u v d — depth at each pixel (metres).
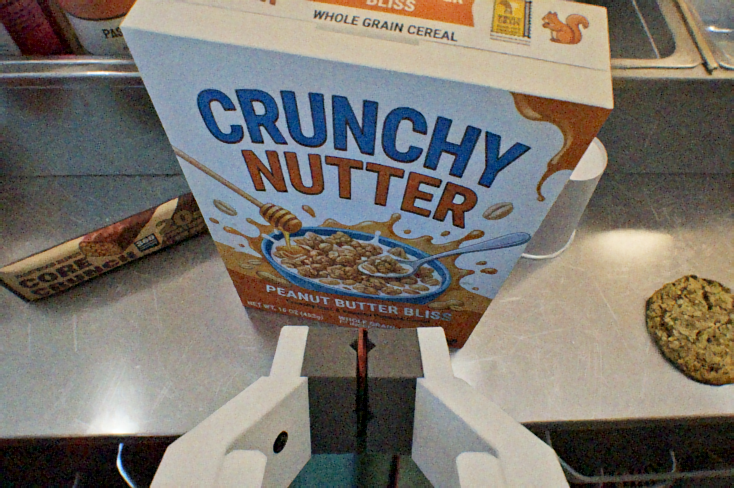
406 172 0.259
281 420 0.081
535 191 0.252
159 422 0.422
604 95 0.202
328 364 0.089
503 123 0.218
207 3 0.218
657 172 0.571
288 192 0.295
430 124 0.226
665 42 0.493
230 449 0.071
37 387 0.431
